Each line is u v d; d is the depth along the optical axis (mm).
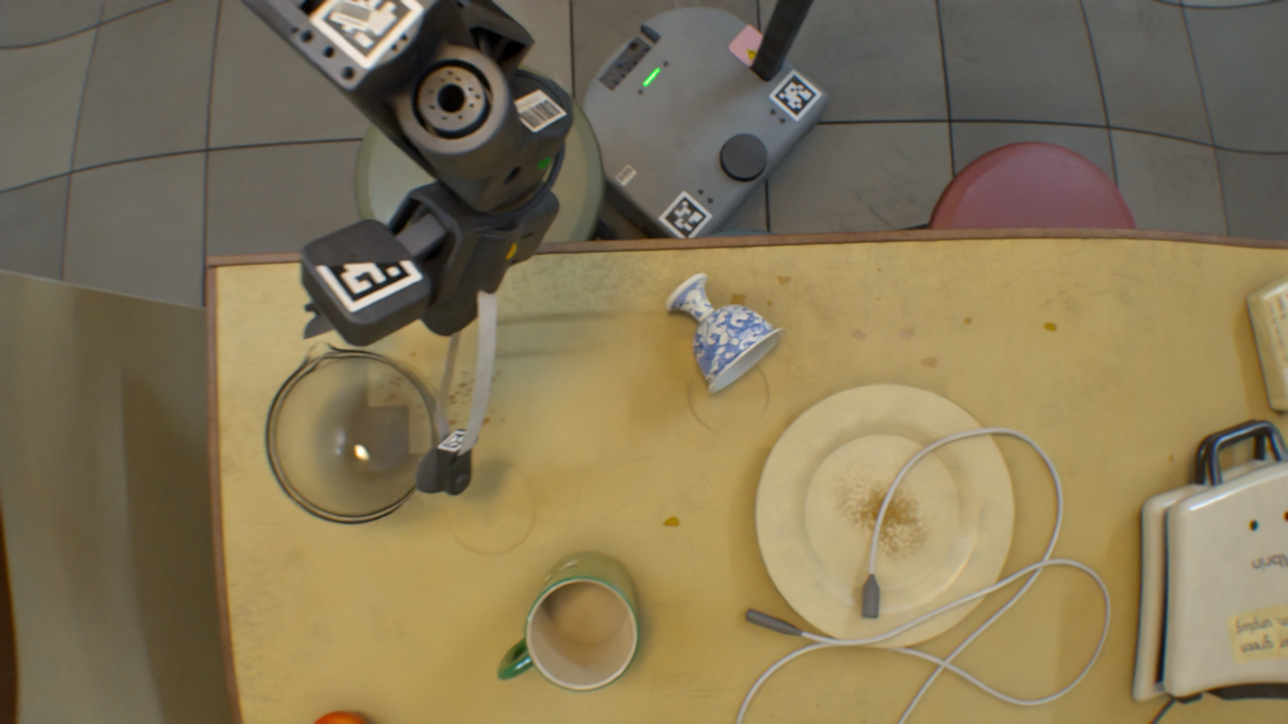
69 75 1420
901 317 648
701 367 605
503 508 643
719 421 646
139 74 1418
